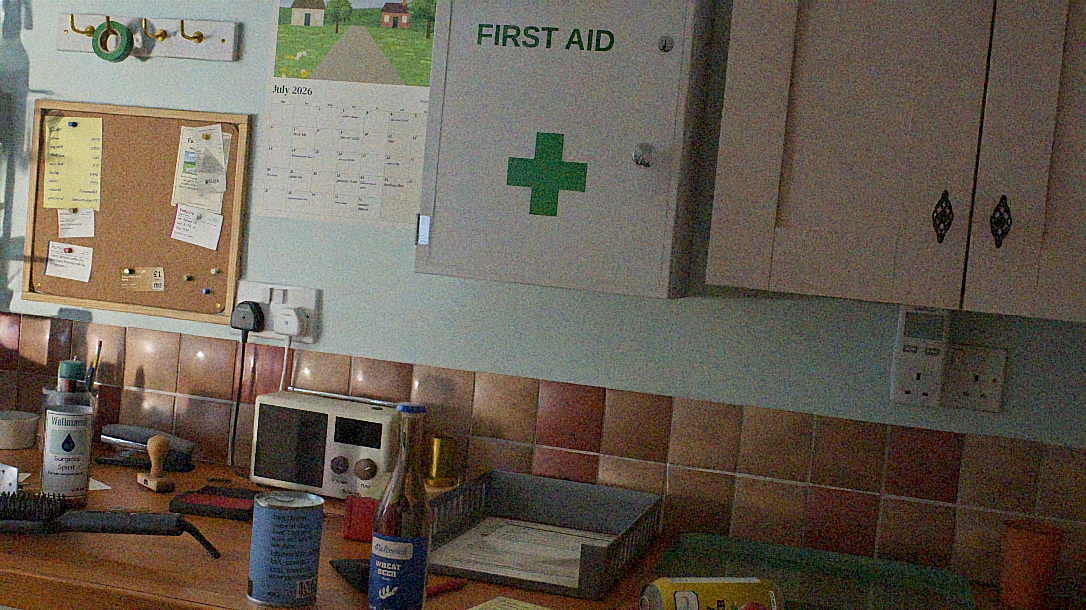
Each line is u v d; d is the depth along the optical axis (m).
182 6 2.074
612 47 1.730
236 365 2.061
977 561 1.759
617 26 1.727
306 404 1.905
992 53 1.505
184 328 2.092
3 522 1.542
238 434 2.062
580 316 1.909
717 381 1.857
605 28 1.731
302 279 2.032
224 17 2.055
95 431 2.135
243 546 1.606
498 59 1.774
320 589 1.458
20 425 2.040
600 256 1.743
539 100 1.760
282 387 2.020
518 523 1.835
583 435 1.906
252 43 2.042
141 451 2.118
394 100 1.974
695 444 1.860
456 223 1.798
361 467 1.859
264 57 2.037
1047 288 1.497
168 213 2.082
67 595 1.404
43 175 2.144
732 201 1.593
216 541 1.618
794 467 1.822
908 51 1.538
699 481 1.860
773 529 1.833
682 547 1.785
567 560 1.656
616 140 1.732
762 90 1.579
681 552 1.763
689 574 1.663
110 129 2.107
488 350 1.950
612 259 1.739
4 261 2.182
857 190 1.560
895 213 1.548
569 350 1.916
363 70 1.987
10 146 2.172
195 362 2.079
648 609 1.384
